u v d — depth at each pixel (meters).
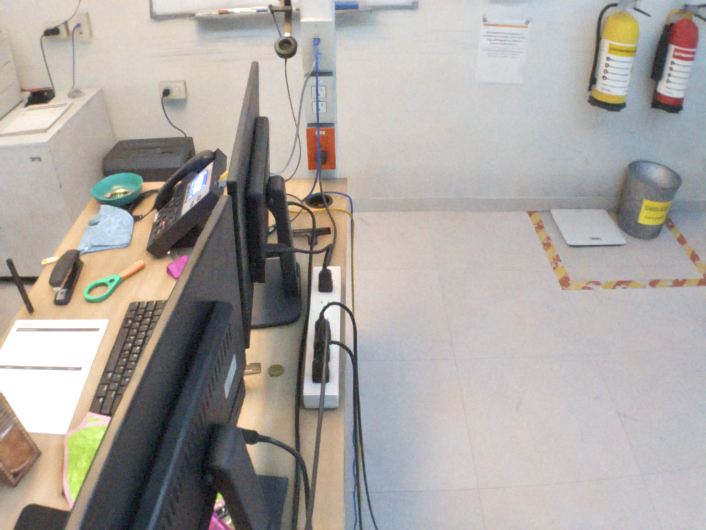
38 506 0.723
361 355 1.982
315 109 1.351
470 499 1.517
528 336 2.041
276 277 1.144
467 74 2.328
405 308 2.178
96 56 2.254
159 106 2.406
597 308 2.154
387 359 1.965
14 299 2.225
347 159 2.576
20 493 0.741
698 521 1.391
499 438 1.684
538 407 1.775
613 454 1.609
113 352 0.967
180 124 2.461
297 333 1.033
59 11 2.122
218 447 0.544
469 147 2.537
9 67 2.091
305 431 0.857
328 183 1.479
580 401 1.786
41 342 1.004
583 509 1.466
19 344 0.998
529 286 2.272
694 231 2.585
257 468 0.801
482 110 2.427
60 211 2.044
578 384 1.846
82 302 1.102
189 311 0.540
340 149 2.545
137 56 2.263
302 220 1.338
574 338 2.024
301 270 1.183
